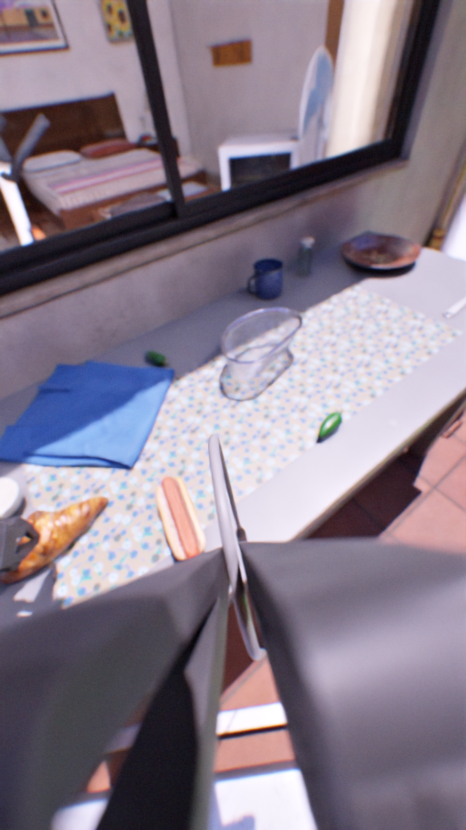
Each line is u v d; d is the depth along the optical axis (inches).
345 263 36.30
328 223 39.35
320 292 32.51
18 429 22.96
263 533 16.70
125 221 27.46
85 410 23.54
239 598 3.28
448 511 45.24
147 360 27.44
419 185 46.10
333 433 20.60
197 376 25.43
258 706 29.69
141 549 16.66
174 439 21.36
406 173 42.69
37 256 25.11
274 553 2.17
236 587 3.28
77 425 22.57
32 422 23.52
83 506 17.21
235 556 3.29
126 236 27.51
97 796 13.55
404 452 52.24
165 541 16.83
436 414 21.43
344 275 34.45
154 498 18.57
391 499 47.13
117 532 17.39
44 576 16.21
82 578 15.95
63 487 19.60
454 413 41.47
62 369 27.11
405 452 52.23
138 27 20.26
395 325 27.66
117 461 20.06
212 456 3.91
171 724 1.97
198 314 31.72
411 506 46.17
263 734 32.02
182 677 2.25
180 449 20.76
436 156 44.43
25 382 28.13
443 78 36.50
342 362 25.05
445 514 44.99
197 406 23.22
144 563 16.18
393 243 36.97
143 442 20.92
